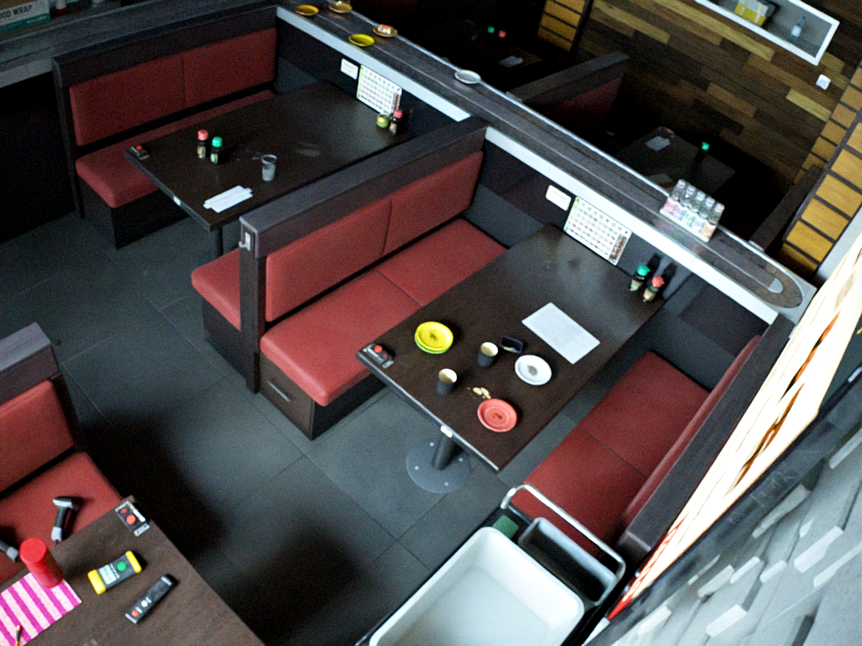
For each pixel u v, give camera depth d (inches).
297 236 111.65
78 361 128.69
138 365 131.43
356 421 133.78
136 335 136.32
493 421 102.78
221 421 127.12
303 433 129.07
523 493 109.16
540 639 73.88
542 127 144.83
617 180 135.88
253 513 115.85
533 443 138.94
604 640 45.13
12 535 85.33
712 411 96.61
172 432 123.06
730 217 182.05
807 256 136.78
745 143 220.91
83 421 120.08
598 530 106.85
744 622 32.74
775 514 41.63
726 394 99.36
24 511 88.20
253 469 121.74
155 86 147.63
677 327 134.02
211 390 131.38
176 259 153.45
